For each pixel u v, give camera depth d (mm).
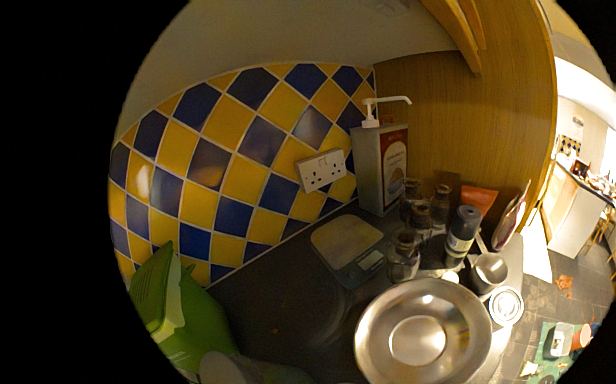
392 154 432
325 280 299
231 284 245
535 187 262
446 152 433
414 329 192
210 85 138
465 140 374
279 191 361
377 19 140
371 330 178
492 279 240
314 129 384
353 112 460
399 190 527
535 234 1165
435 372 102
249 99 227
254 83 218
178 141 121
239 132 238
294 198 400
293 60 255
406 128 453
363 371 96
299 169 356
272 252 365
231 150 237
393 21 145
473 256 310
